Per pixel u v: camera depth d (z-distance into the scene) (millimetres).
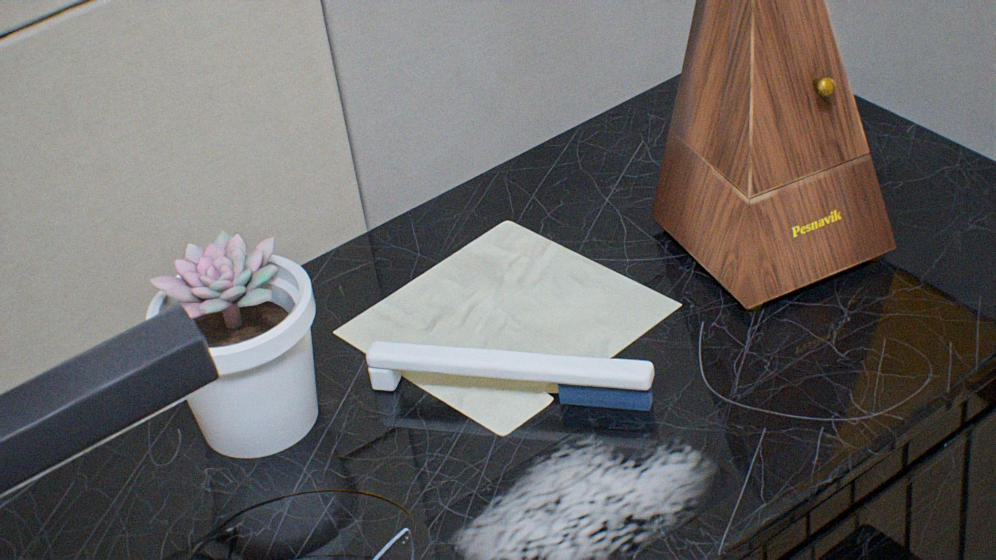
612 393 921
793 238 971
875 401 905
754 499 854
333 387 974
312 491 864
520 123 1213
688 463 883
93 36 969
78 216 1013
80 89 979
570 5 1196
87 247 1027
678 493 865
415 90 1140
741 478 869
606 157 1147
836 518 929
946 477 984
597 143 1163
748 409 913
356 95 1110
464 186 1138
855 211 983
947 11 1173
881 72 1262
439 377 969
